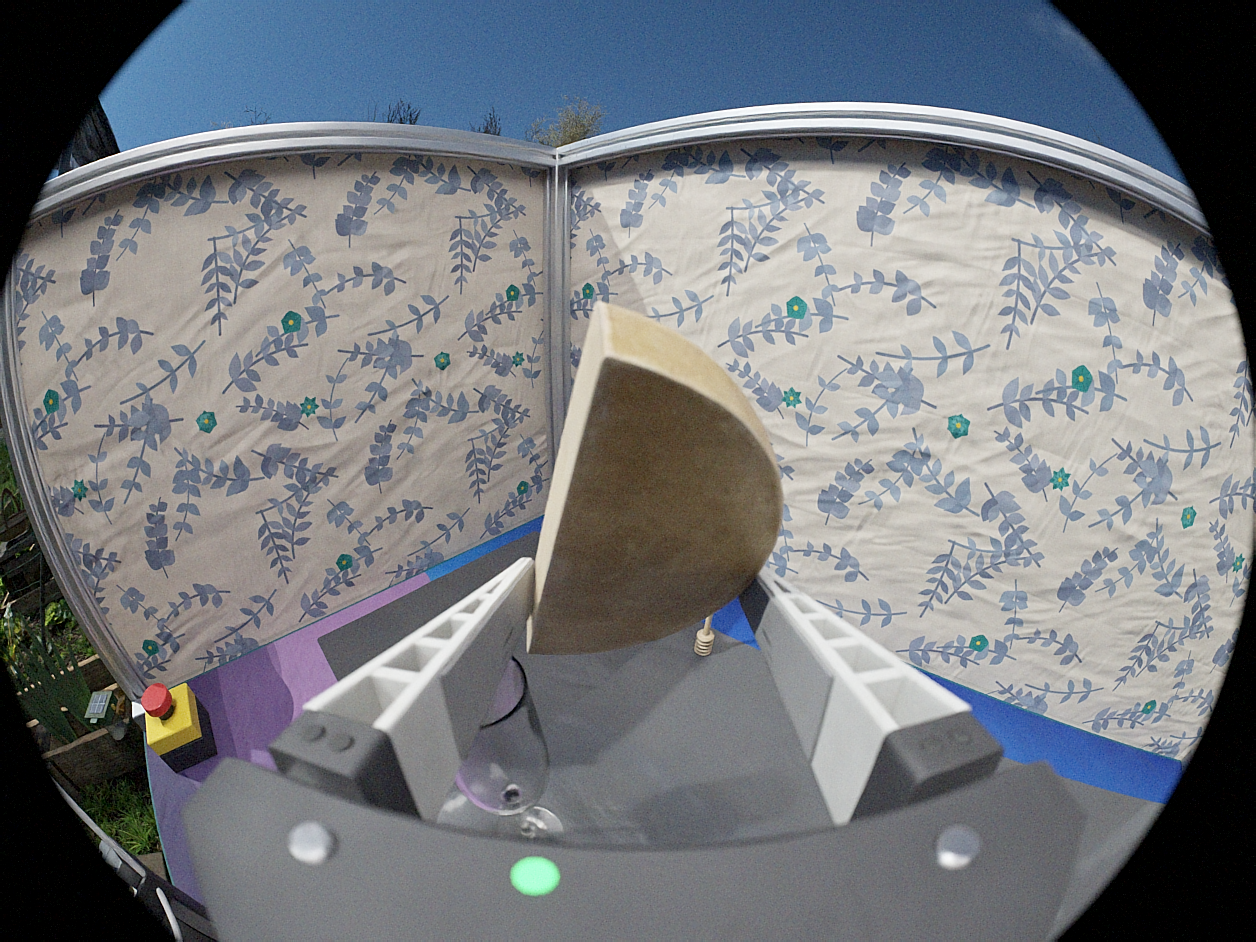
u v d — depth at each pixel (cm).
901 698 6.8
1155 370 16.8
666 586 13.4
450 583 57.3
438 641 9.1
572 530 11.2
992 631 34.6
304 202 32.7
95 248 15.7
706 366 9.3
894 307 34.6
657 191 46.9
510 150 46.4
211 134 19.8
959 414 33.2
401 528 55.1
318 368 40.8
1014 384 28.5
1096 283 19.4
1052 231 21.0
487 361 58.3
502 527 69.3
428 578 58.1
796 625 10.0
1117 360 19.9
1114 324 19.2
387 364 47.3
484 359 57.8
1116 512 22.7
